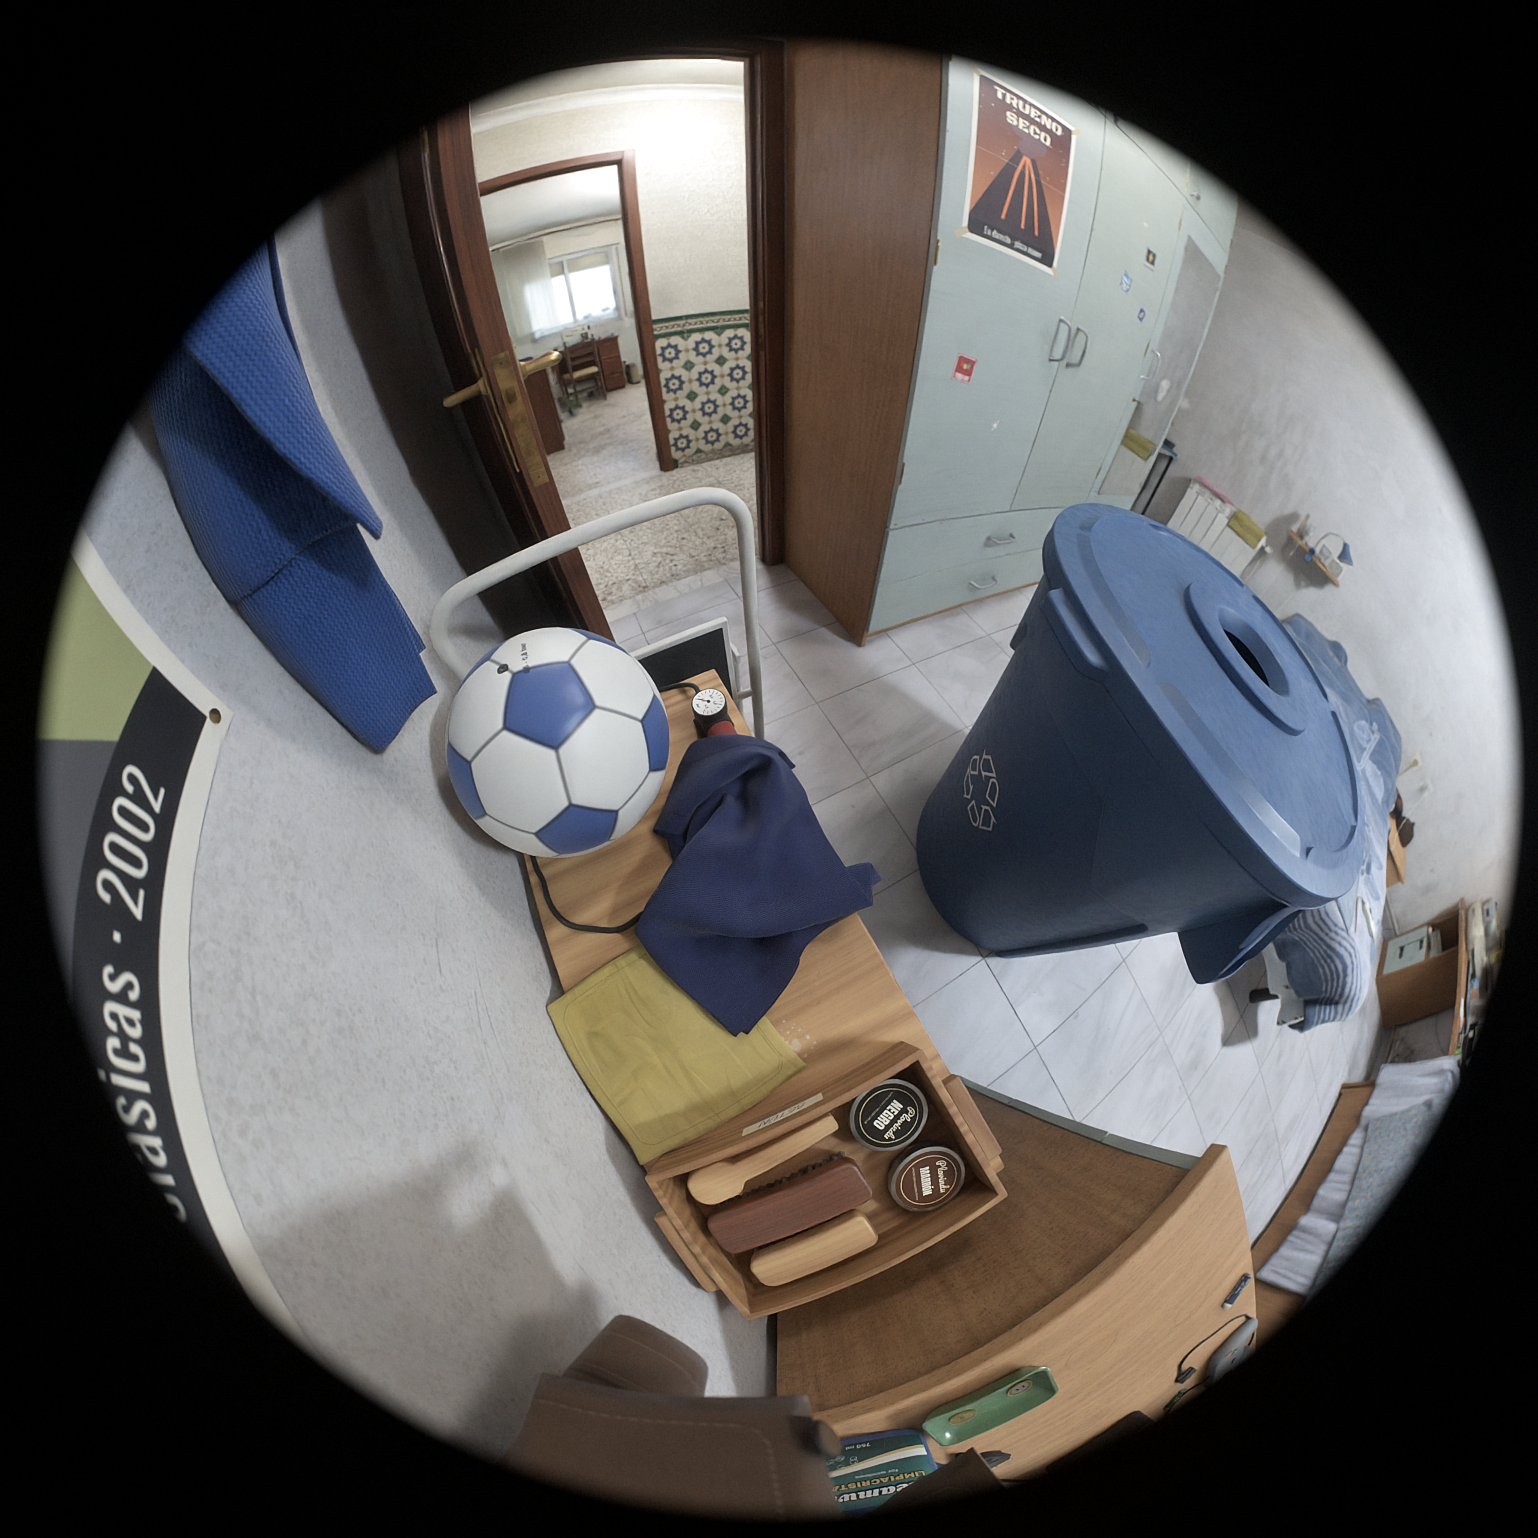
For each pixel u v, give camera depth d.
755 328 0.834
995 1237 0.253
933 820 0.964
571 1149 0.250
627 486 2.137
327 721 0.199
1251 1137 0.529
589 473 2.303
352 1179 0.070
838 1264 0.230
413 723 0.331
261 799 0.122
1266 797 0.243
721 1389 0.100
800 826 0.439
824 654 1.437
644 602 1.582
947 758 1.247
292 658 0.147
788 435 1.160
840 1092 0.301
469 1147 0.158
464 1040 0.221
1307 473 0.638
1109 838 0.406
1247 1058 0.695
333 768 0.197
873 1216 0.270
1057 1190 0.272
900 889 1.067
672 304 1.298
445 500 0.554
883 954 0.991
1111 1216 0.183
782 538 1.573
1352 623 0.761
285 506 0.095
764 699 1.346
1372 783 0.616
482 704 0.267
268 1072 0.064
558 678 0.284
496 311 0.200
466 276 0.143
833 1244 0.232
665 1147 0.304
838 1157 0.299
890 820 1.156
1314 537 0.798
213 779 0.087
